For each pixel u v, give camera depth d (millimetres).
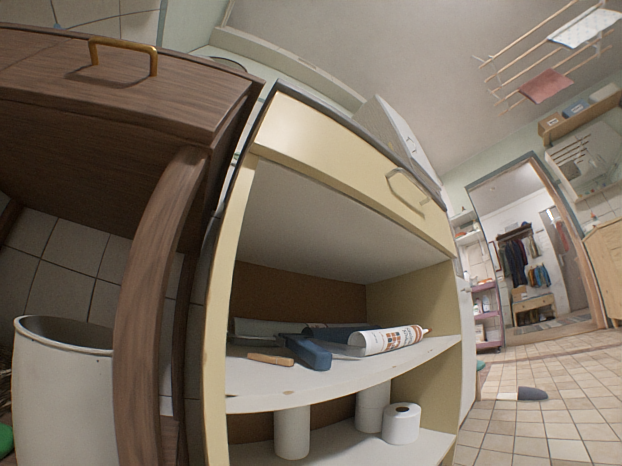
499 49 566
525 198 2211
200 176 146
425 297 507
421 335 378
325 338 355
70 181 126
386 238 355
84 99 57
